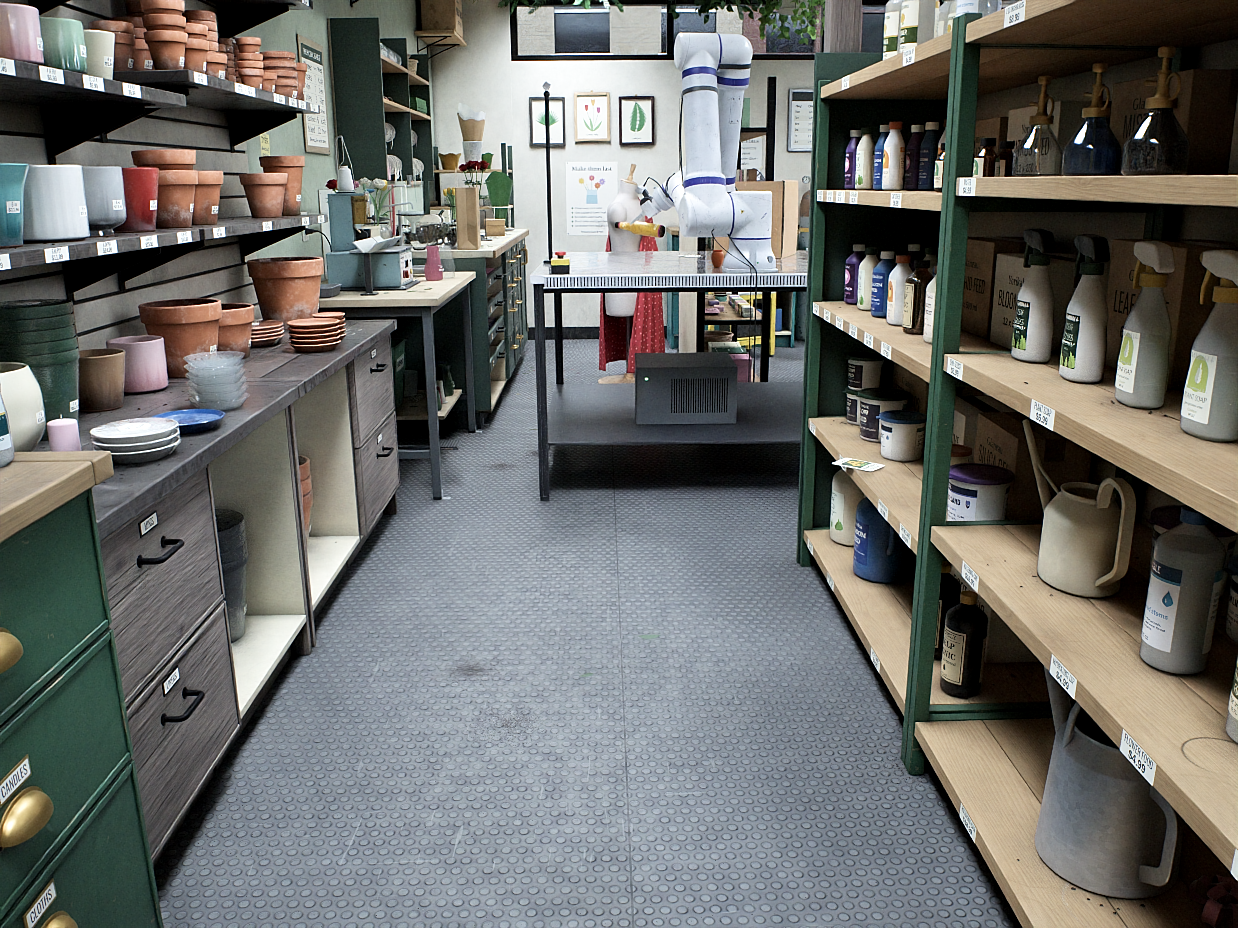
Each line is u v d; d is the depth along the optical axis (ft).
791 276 12.271
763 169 25.749
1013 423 7.458
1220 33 5.208
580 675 8.480
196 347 8.463
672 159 25.639
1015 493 7.117
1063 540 5.363
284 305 11.164
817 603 9.890
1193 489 3.554
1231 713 3.925
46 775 3.911
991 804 5.929
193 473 6.032
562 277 12.252
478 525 12.234
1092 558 5.270
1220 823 3.428
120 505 5.105
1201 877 5.062
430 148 20.224
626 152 25.571
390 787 6.901
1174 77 4.986
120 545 5.254
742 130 16.422
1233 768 3.753
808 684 8.291
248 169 11.690
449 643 9.088
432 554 11.283
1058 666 4.651
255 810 6.637
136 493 5.296
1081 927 4.913
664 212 25.983
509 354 19.623
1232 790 3.615
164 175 8.004
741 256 12.381
